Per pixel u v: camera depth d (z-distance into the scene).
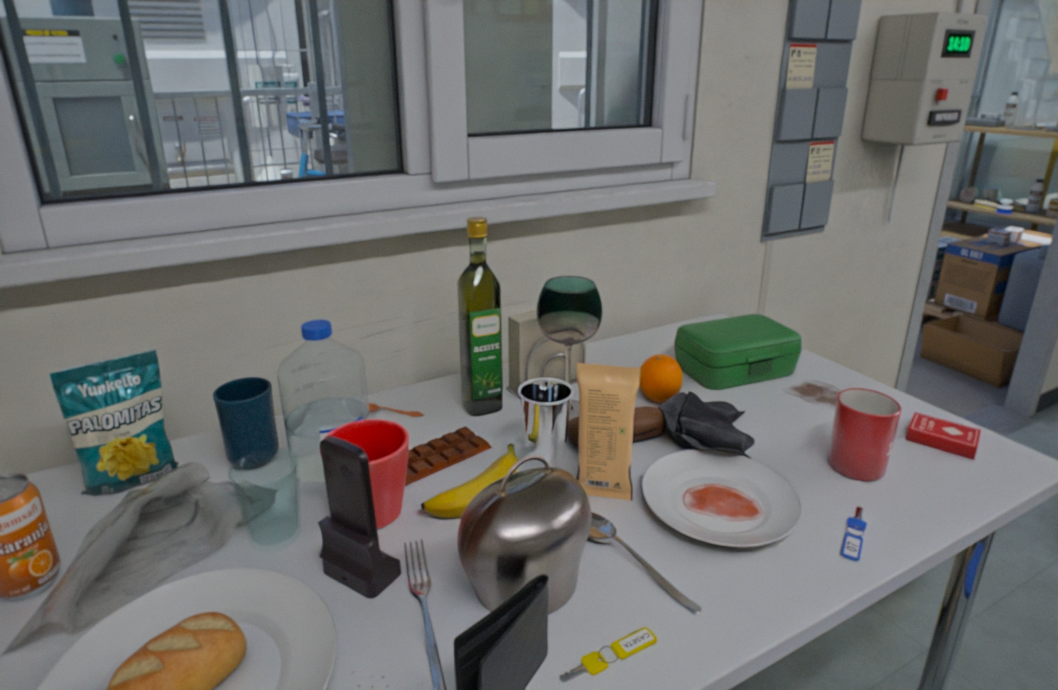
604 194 1.220
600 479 0.832
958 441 0.942
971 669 1.519
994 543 1.921
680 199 1.311
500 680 0.543
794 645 0.658
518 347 1.080
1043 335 2.506
